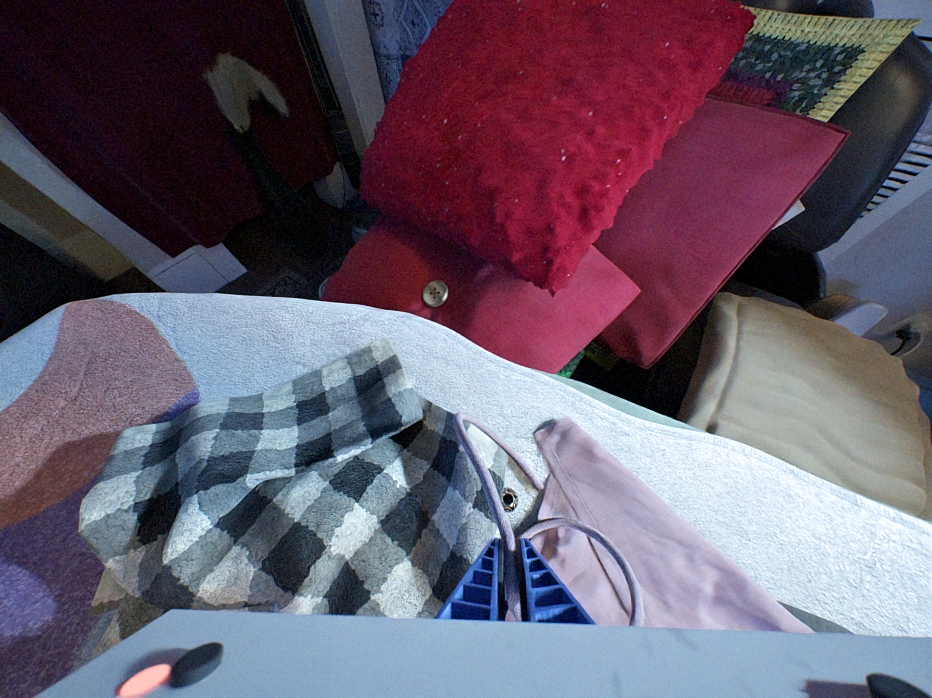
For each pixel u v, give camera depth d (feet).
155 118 3.488
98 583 0.611
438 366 0.887
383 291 1.495
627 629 0.165
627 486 0.680
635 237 1.359
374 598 0.544
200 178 4.068
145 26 3.119
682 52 0.954
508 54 1.077
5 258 2.921
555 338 1.213
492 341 1.236
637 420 0.793
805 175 1.103
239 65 3.330
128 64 3.153
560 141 0.935
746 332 1.449
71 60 2.838
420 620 0.176
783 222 1.631
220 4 3.494
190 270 4.507
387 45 4.678
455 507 0.608
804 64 1.127
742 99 1.241
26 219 4.162
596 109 0.940
